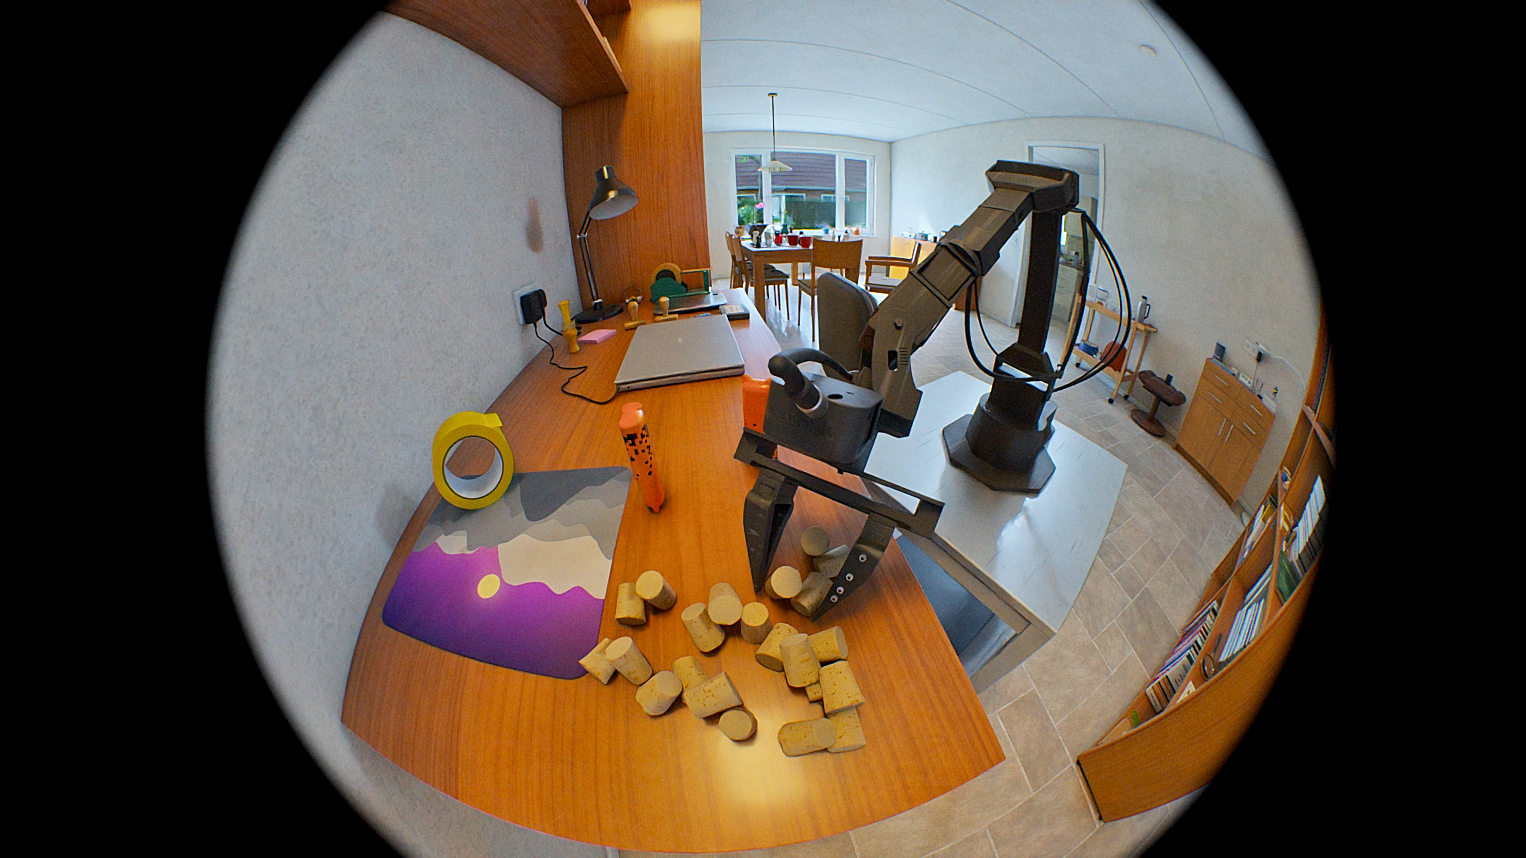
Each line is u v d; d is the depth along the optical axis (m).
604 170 0.692
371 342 0.239
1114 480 0.424
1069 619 0.807
